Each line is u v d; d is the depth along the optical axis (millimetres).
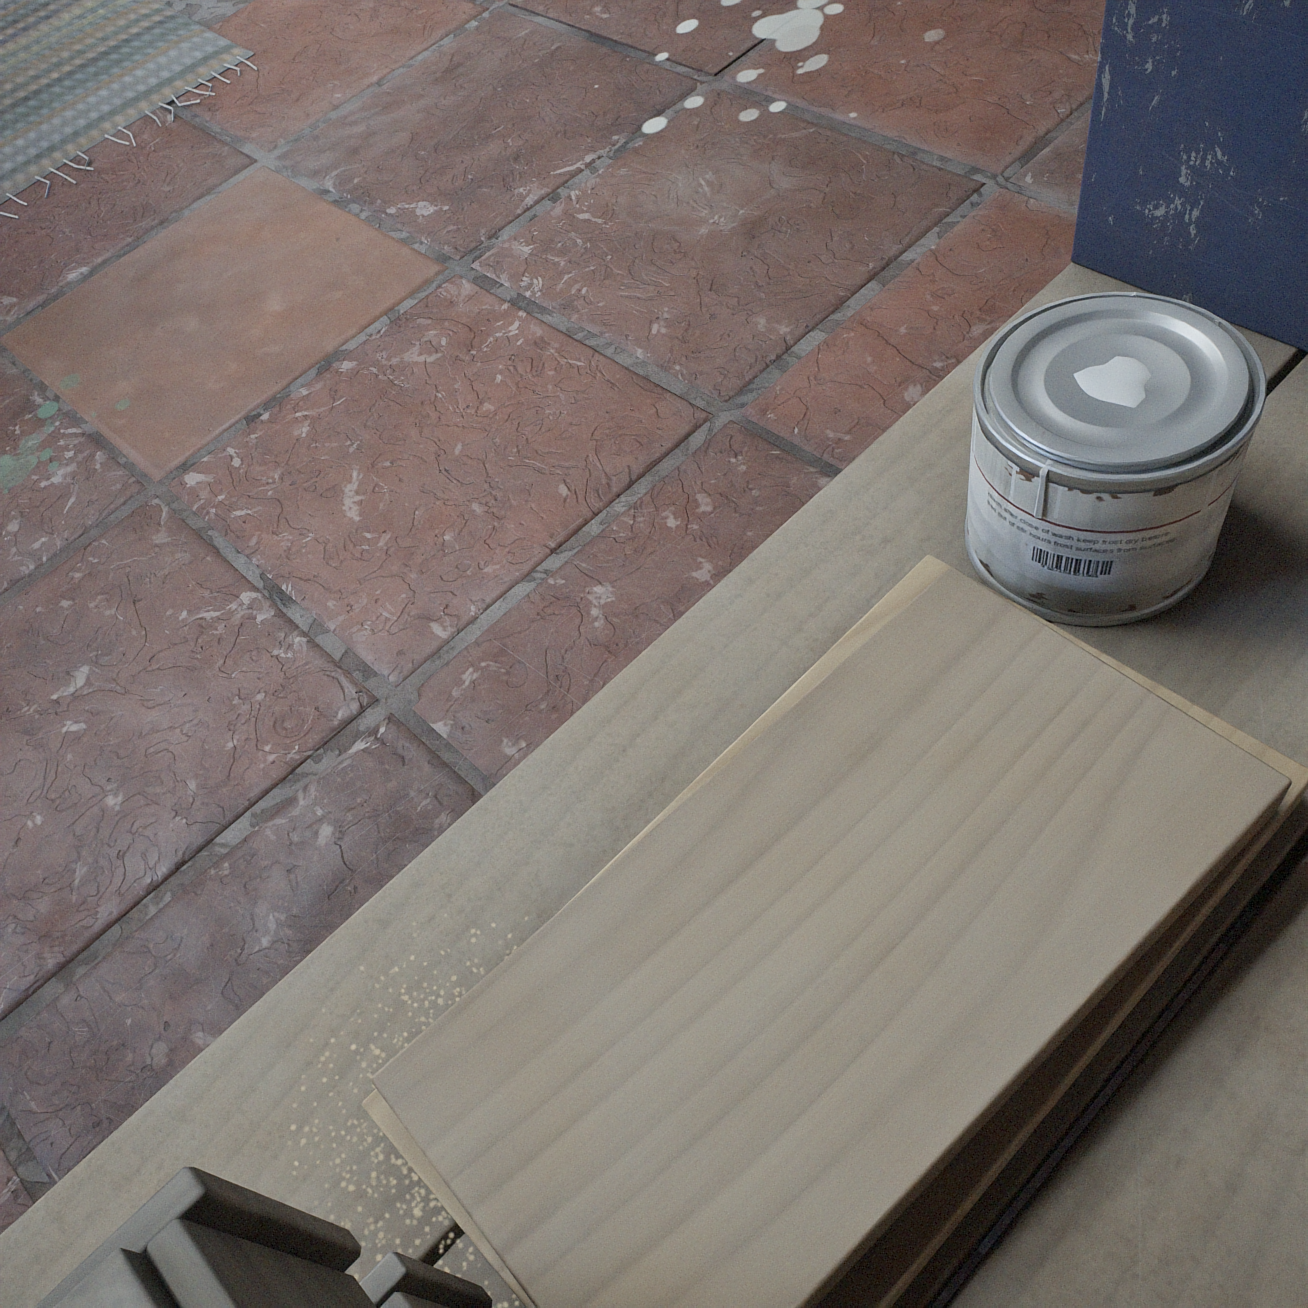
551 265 911
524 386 838
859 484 461
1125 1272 297
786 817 344
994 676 358
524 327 875
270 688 723
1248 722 375
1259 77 398
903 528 445
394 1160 347
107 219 1075
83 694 749
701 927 330
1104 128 453
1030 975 305
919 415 476
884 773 346
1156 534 365
